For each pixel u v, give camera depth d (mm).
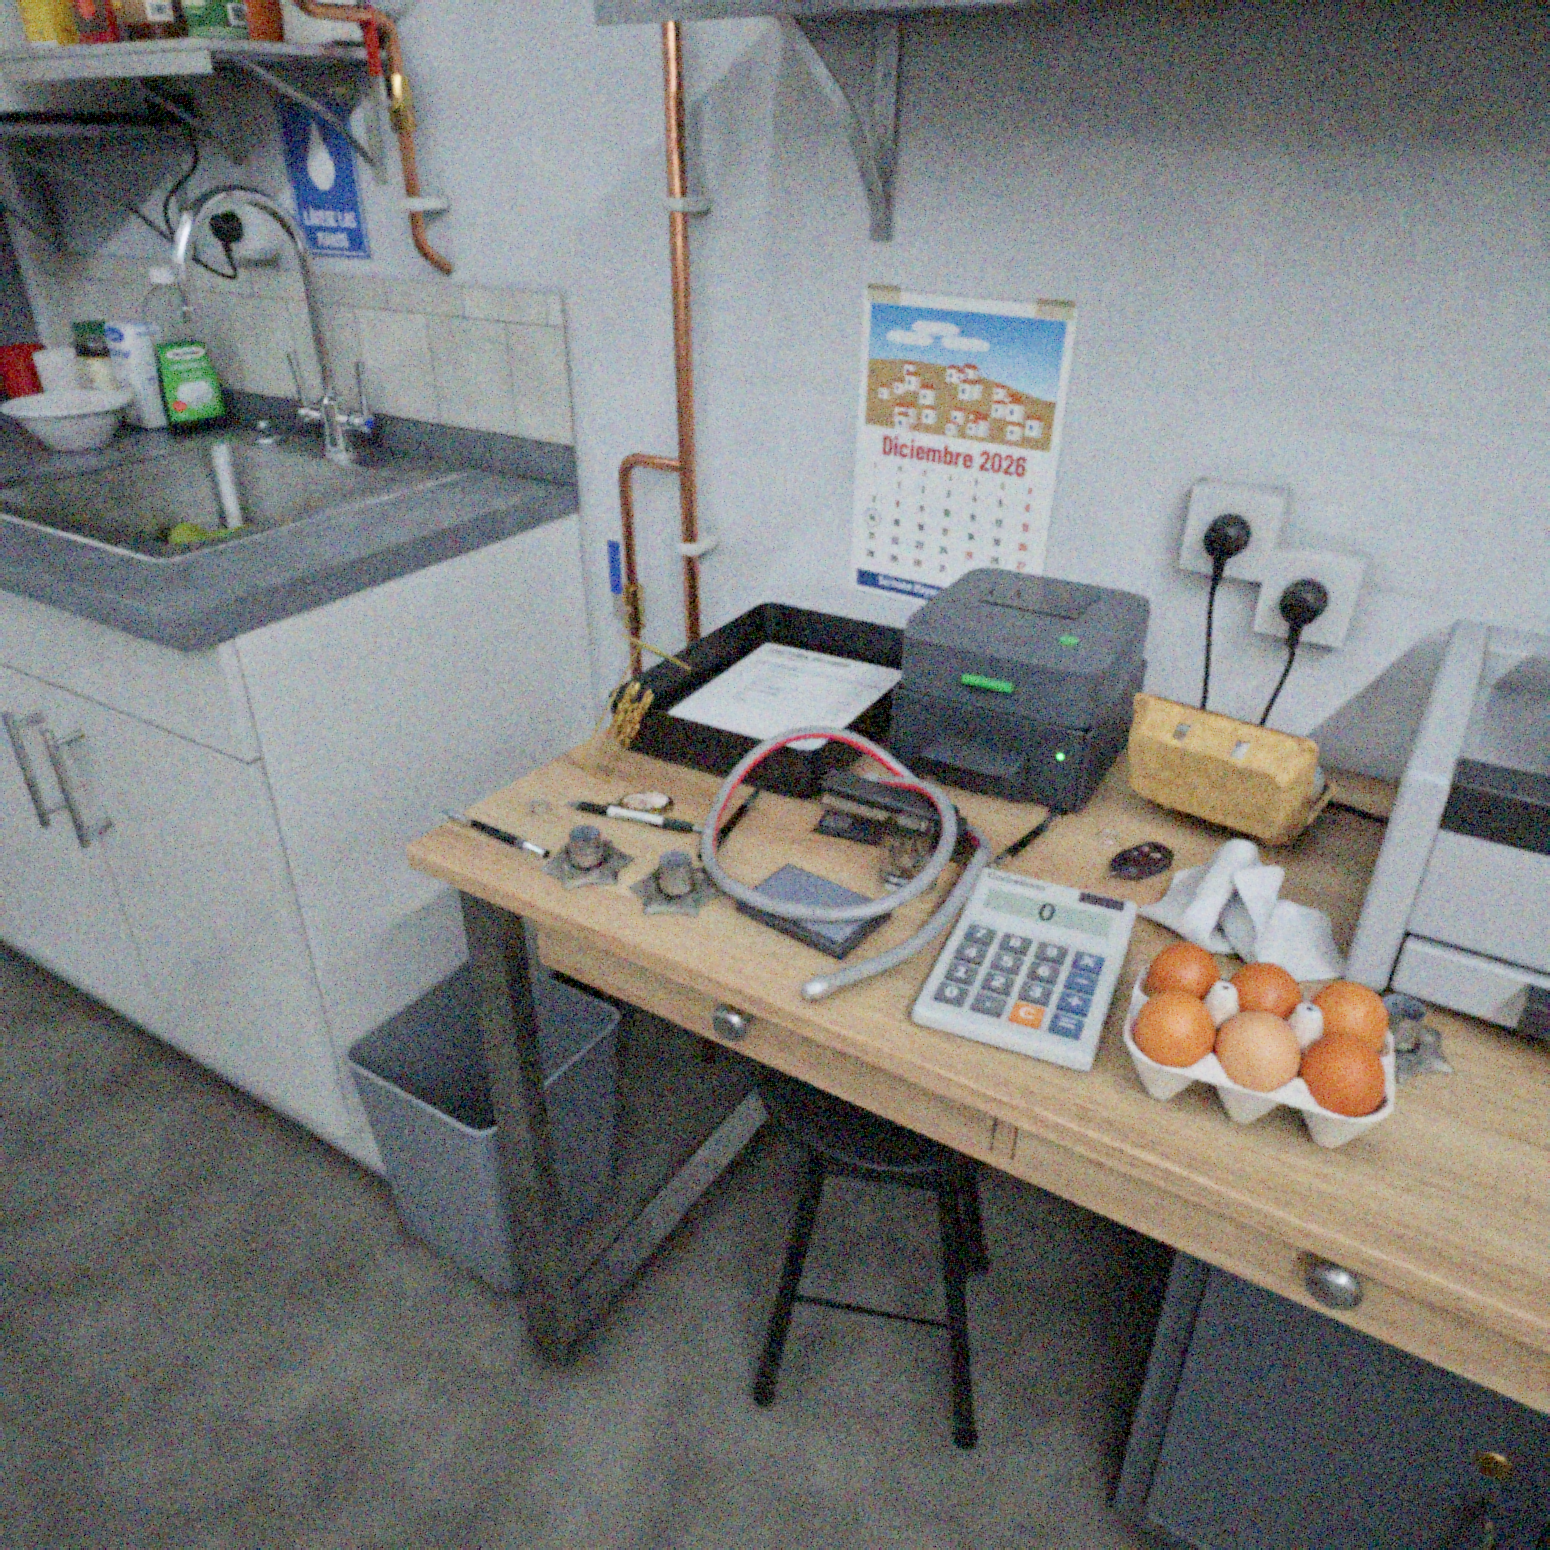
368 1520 1254
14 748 1477
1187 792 1016
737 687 1316
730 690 1309
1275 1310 1025
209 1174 1673
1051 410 1191
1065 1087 785
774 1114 1176
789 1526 1249
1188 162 1036
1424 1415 985
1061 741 1069
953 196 1158
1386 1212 694
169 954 1592
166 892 1513
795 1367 1410
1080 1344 1437
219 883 1418
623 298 1420
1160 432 1144
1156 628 1228
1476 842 781
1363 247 991
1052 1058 800
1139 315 1110
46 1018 1968
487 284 1526
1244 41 977
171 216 1810
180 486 1744
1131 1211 834
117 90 1637
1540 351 955
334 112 1543
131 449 1751
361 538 1364
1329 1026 747
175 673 1263
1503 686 982
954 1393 1302
